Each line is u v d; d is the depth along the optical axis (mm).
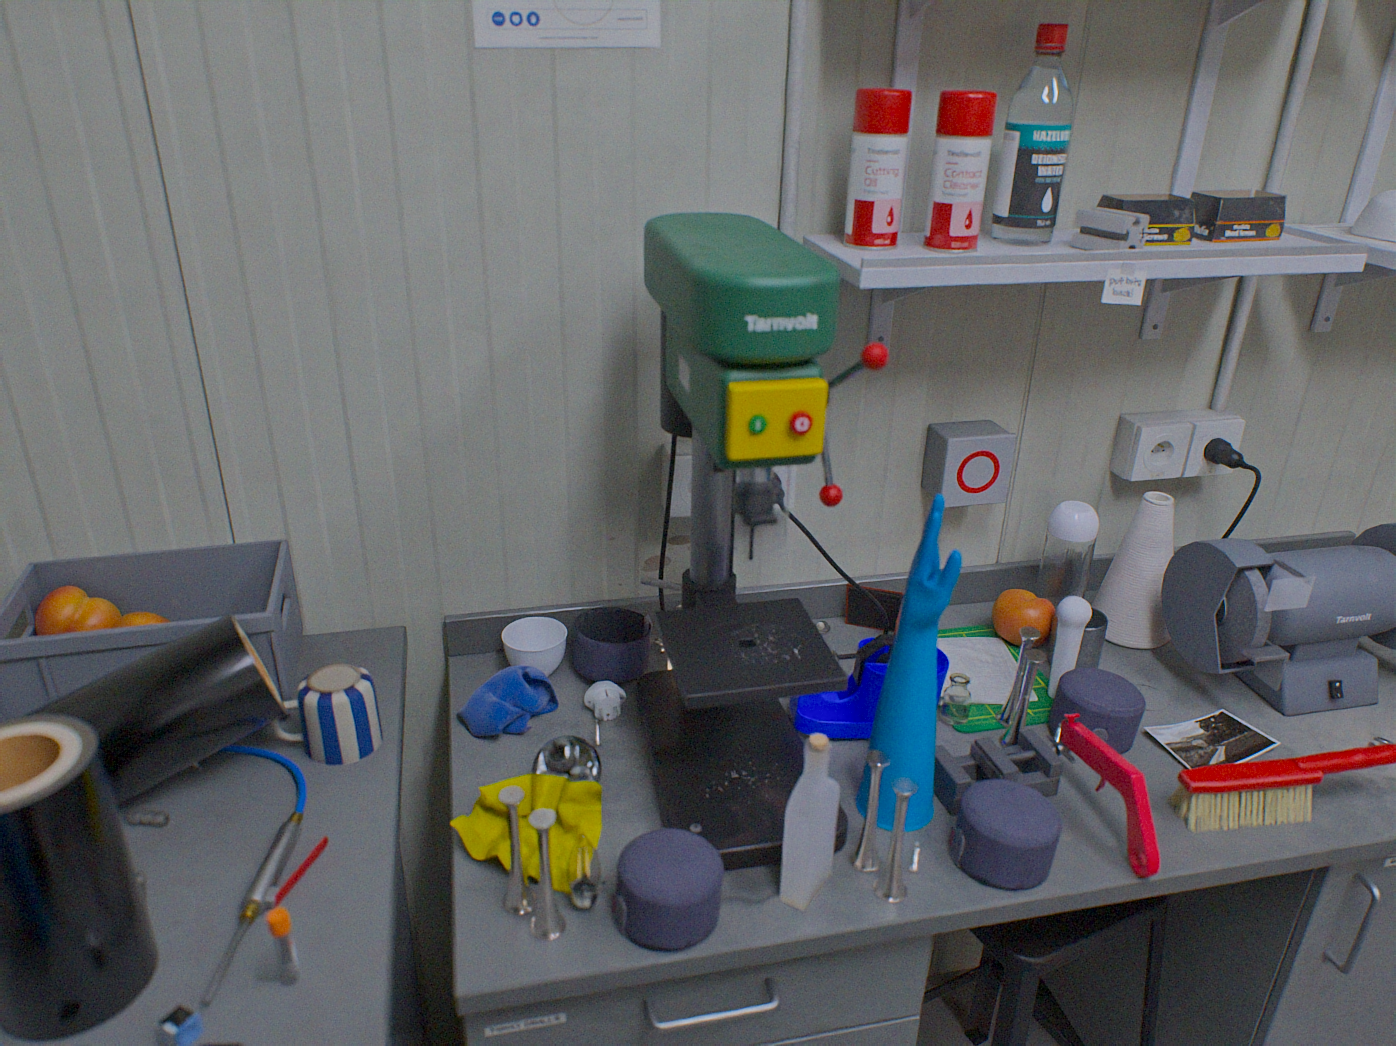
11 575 1298
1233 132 1403
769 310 900
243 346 1241
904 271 1151
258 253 1200
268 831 1073
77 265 1165
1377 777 1263
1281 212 1332
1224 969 1412
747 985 1082
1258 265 1247
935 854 1131
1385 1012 1381
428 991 1754
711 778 1192
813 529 1528
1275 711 1383
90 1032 857
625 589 1501
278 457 1308
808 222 1327
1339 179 1469
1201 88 1353
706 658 1089
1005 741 1299
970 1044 1890
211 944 941
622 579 1493
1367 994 1352
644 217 1279
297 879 1007
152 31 1086
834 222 1335
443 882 1660
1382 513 1764
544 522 1427
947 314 1426
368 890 1003
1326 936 1275
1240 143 1412
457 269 1257
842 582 1559
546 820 965
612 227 1276
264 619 1172
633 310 1327
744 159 1276
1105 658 1493
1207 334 1532
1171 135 1385
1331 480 1707
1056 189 1247
